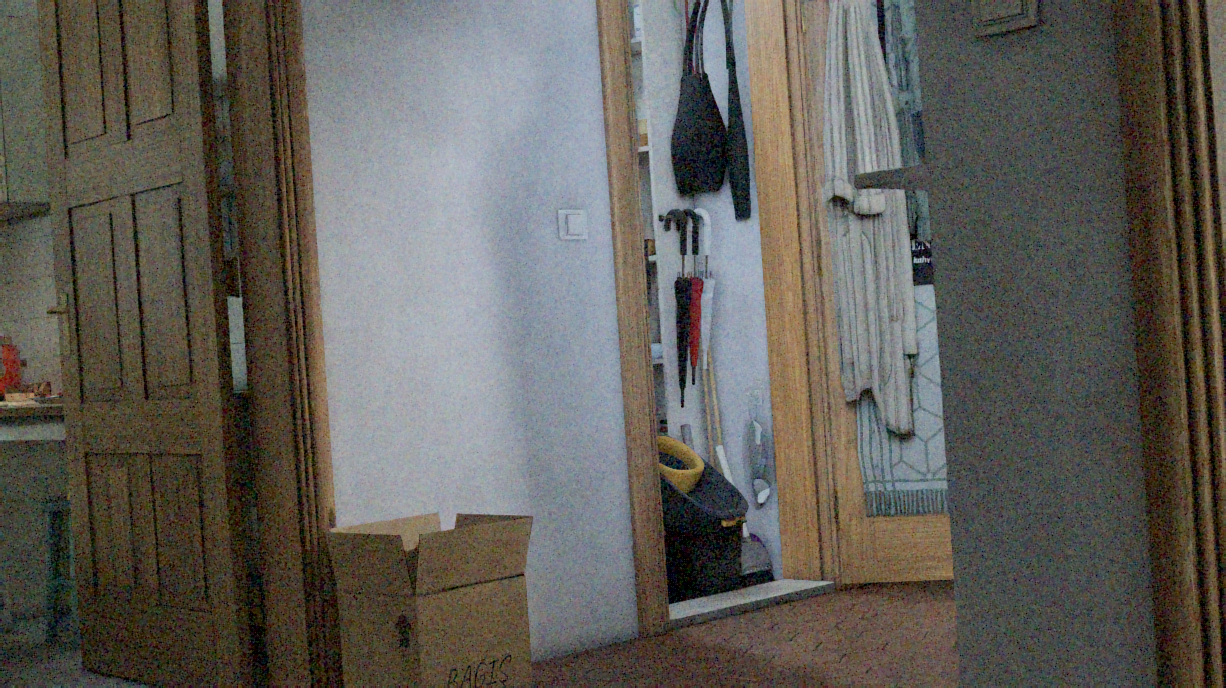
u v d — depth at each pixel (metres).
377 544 3.965
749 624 4.985
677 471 5.463
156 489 4.563
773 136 5.565
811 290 5.501
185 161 4.340
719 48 5.745
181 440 4.431
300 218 4.158
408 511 4.365
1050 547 1.882
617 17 4.918
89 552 4.866
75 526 4.924
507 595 4.112
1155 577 1.769
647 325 4.958
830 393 5.497
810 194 5.489
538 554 4.654
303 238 4.162
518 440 4.624
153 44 4.440
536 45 4.731
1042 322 1.875
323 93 4.245
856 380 5.257
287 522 4.178
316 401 4.166
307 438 4.149
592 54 4.874
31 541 6.113
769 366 5.626
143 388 4.572
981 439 1.939
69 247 4.858
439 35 4.501
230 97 4.286
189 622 4.452
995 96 1.903
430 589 3.945
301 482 4.141
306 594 4.147
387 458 4.328
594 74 4.876
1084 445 1.845
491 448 4.559
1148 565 1.798
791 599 5.344
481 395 4.544
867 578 5.392
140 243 4.558
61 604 6.179
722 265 5.785
